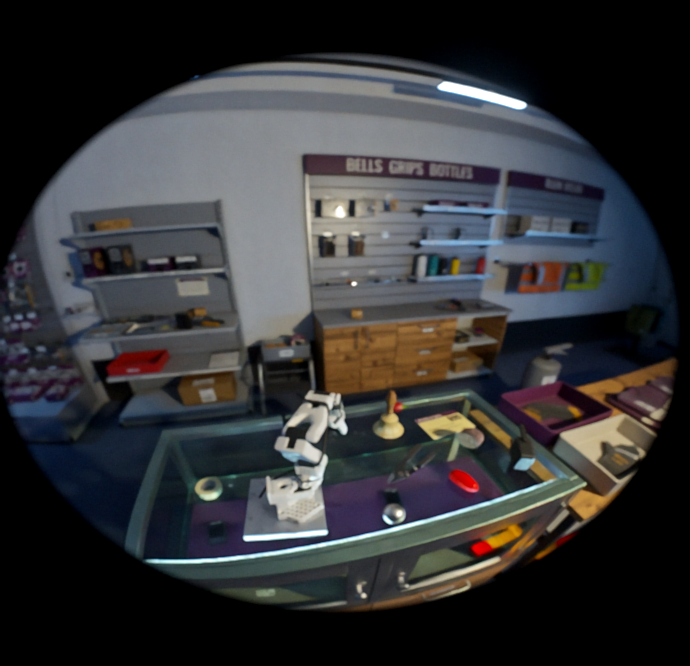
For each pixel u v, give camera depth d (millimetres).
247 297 2290
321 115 1816
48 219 1684
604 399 1181
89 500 1385
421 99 1601
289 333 2513
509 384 2631
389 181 2097
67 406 1874
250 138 1793
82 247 1770
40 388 1967
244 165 1866
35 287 1810
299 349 2252
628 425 915
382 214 2201
